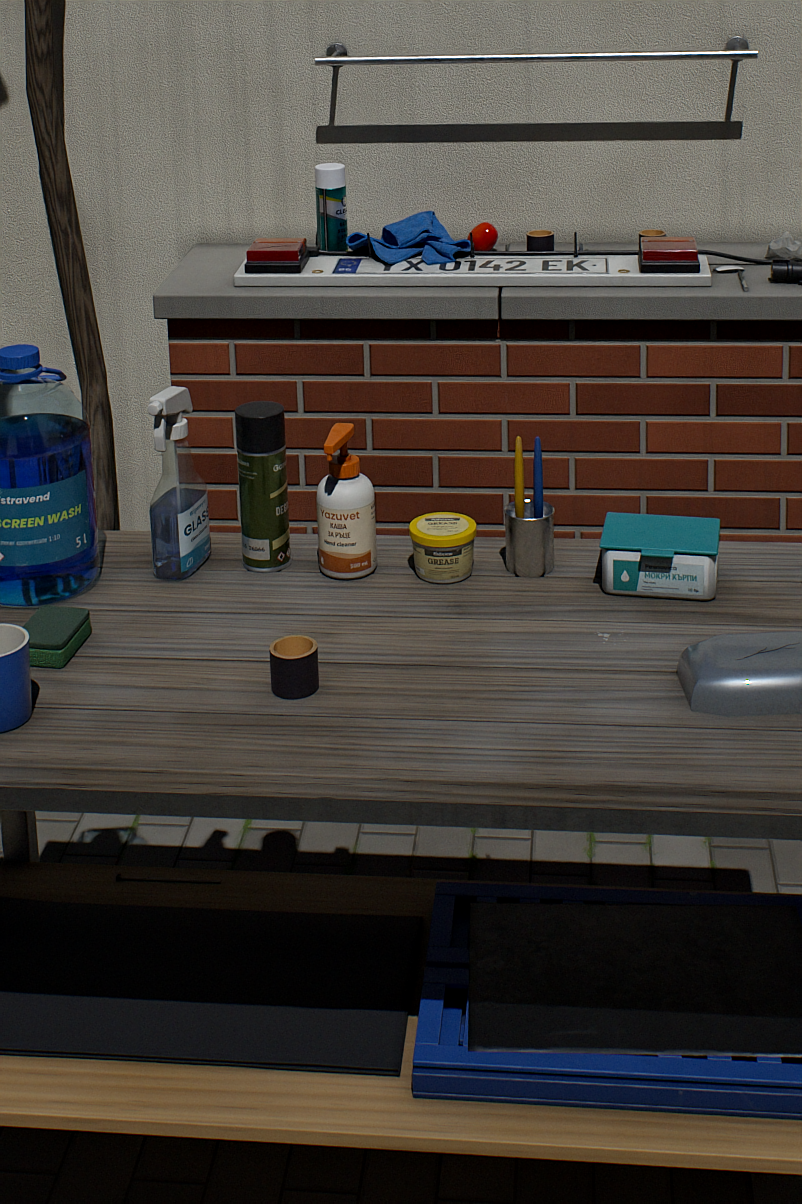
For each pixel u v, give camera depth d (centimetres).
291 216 365.9
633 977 213.8
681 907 226.9
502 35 352.5
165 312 333.3
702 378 326.7
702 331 324.7
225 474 342.2
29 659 192.8
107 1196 227.1
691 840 299.1
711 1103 196.7
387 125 359.3
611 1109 198.4
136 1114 200.1
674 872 290.5
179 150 365.7
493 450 334.6
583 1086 198.1
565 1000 210.2
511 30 352.1
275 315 330.8
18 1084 205.5
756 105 349.5
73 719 193.1
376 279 332.2
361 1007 215.2
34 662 204.8
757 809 175.4
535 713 191.0
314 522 342.2
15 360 218.2
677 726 187.5
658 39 349.0
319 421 337.5
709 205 354.9
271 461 225.0
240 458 226.0
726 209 354.7
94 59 363.7
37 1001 218.6
